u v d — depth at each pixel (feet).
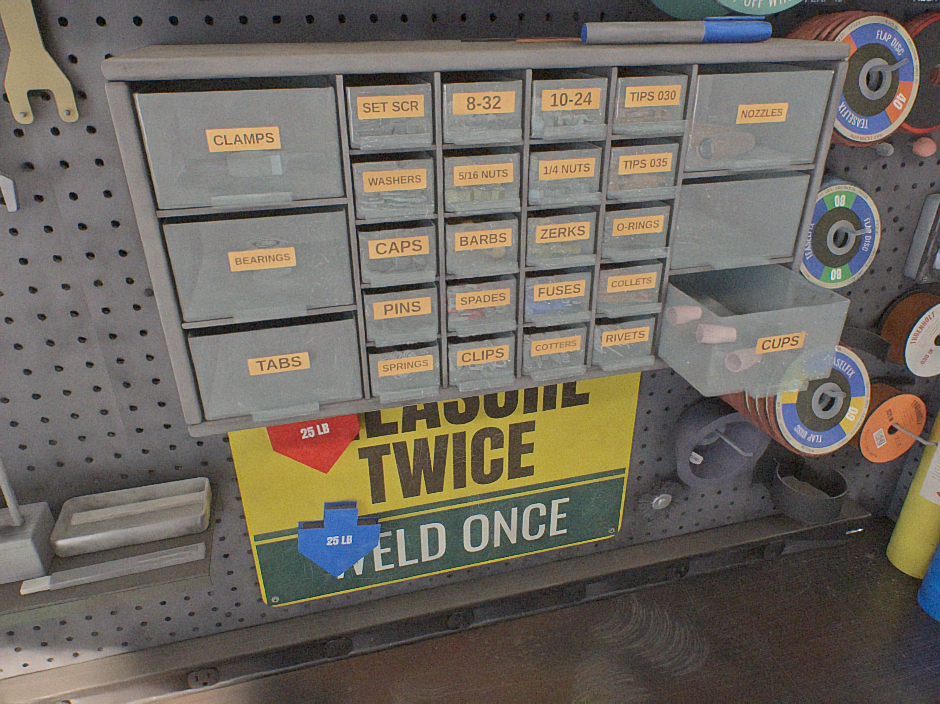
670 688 2.536
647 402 2.630
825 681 2.559
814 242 2.227
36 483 2.106
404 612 2.654
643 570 2.886
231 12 1.681
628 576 2.877
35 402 1.991
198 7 1.658
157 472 2.201
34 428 2.025
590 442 2.632
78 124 1.702
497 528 2.707
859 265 2.295
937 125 2.266
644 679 2.571
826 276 2.270
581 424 2.578
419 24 1.807
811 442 2.078
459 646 2.709
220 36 1.698
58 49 1.621
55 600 1.832
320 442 2.243
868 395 2.107
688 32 1.546
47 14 1.585
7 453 2.038
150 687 2.442
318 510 2.431
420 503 2.542
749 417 2.223
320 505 2.423
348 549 2.483
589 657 2.659
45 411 2.011
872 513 3.358
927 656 2.654
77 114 1.662
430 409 2.363
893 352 2.719
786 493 2.798
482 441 2.488
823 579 3.013
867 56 1.915
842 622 2.803
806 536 3.086
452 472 2.516
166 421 2.129
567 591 2.810
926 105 2.212
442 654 2.676
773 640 2.725
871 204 2.257
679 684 2.551
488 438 2.489
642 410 2.642
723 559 2.999
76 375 1.987
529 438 2.541
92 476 2.146
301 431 2.204
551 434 2.561
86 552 1.982
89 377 2.000
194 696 2.519
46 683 2.383
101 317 1.931
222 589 2.488
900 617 2.824
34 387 1.970
